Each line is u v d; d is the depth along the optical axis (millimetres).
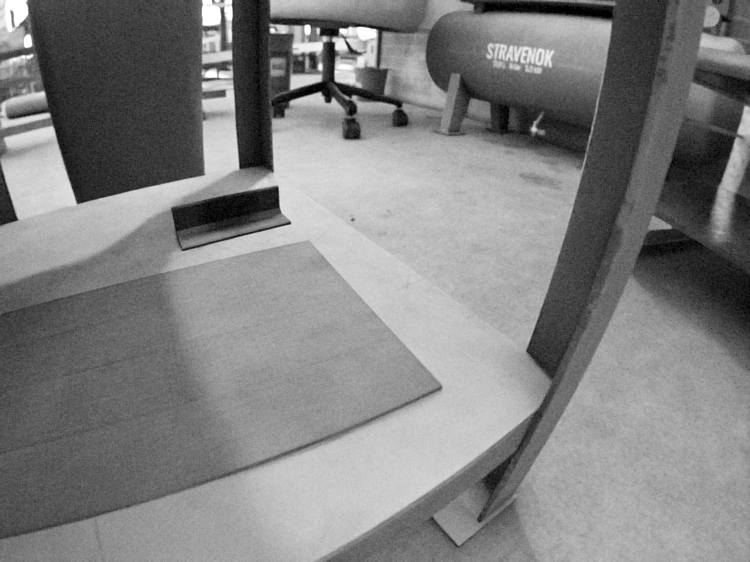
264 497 161
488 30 1405
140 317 259
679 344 508
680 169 1351
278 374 225
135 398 197
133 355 226
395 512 159
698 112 862
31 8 398
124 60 530
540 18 1253
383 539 168
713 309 596
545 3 1223
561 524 290
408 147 1446
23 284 287
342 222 423
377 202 924
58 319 247
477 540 282
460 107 1700
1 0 8622
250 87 533
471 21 1485
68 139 537
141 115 597
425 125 1915
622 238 147
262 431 189
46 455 153
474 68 1516
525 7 1393
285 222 410
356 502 163
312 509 158
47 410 177
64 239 366
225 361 231
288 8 1270
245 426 191
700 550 243
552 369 243
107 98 545
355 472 177
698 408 396
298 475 173
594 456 351
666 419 386
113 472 155
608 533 276
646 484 315
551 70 1226
